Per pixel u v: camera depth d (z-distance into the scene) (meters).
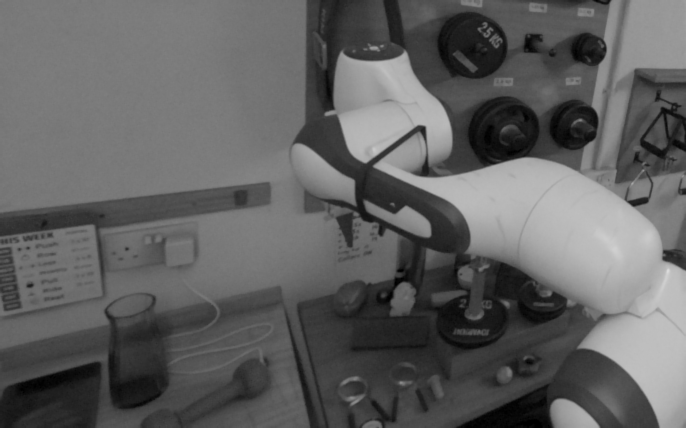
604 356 0.408
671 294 0.467
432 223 0.471
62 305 1.023
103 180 0.997
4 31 0.852
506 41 1.336
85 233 0.983
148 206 1.042
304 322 1.224
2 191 0.915
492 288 1.467
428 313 1.328
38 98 0.904
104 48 0.935
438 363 1.185
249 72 1.088
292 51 1.125
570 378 0.399
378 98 0.623
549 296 1.297
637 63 1.803
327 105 1.191
